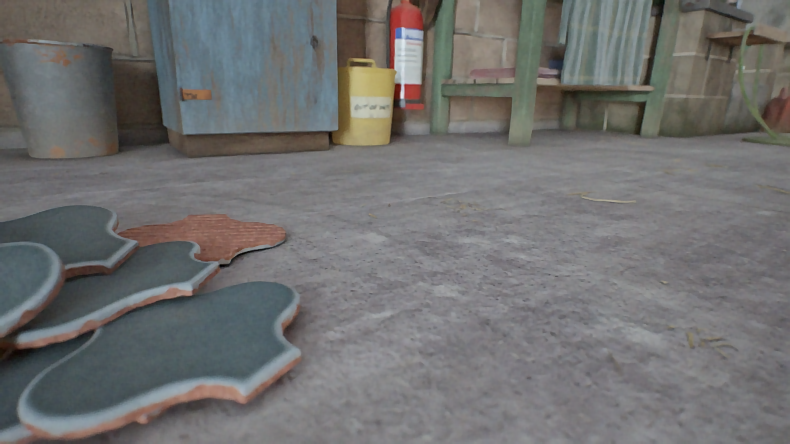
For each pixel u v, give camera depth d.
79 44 0.987
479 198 0.738
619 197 0.773
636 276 0.424
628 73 1.705
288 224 0.564
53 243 0.350
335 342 0.298
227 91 1.081
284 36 1.128
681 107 2.136
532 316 0.341
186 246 0.393
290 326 0.317
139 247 0.402
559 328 0.324
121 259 0.351
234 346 0.257
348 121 1.446
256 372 0.234
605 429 0.225
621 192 0.817
